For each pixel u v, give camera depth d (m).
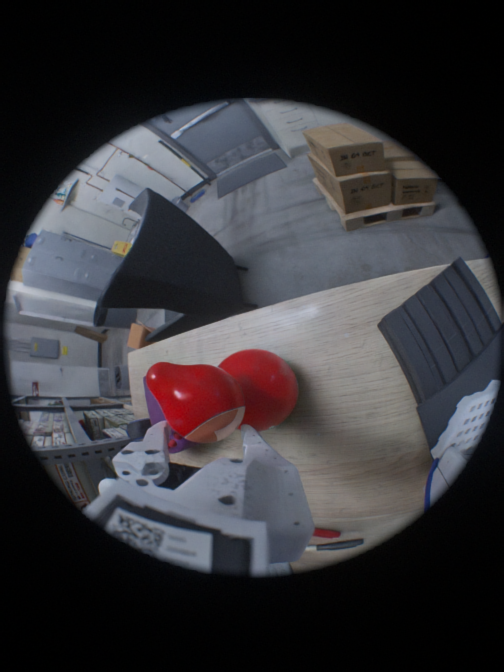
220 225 1.577
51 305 1.448
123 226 2.280
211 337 0.256
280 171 1.321
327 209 1.057
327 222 1.054
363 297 0.166
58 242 1.029
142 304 0.597
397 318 0.115
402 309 0.118
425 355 0.103
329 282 1.026
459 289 0.081
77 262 1.330
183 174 1.663
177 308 0.753
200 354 0.263
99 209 1.659
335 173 0.584
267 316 0.218
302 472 0.169
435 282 0.096
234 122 0.945
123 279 0.443
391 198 0.667
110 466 0.468
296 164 1.236
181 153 1.278
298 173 1.212
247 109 0.736
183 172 1.627
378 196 0.659
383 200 0.681
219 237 1.549
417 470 0.100
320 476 0.157
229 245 1.466
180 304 0.742
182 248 0.684
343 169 0.544
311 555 0.116
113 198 1.314
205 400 0.089
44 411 0.489
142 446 0.053
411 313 0.109
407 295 0.140
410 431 0.120
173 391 0.091
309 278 1.092
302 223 1.150
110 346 2.695
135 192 1.458
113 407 0.963
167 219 0.629
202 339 0.265
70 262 1.237
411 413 0.124
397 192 0.572
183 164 1.483
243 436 0.103
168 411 0.089
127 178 1.368
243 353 0.159
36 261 0.802
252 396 0.131
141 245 0.492
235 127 1.028
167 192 1.918
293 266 1.154
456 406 0.071
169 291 0.625
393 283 0.149
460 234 0.506
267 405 0.132
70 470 0.174
